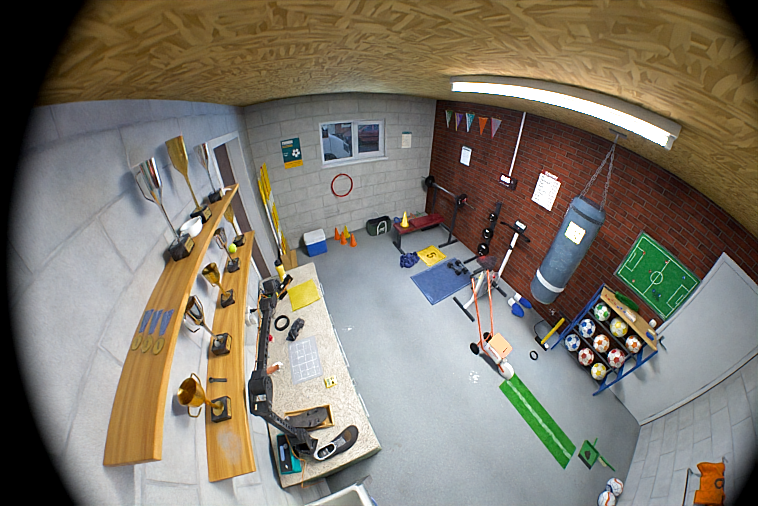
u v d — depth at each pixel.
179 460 0.209
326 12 0.270
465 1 0.222
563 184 1.837
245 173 1.795
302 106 2.221
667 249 0.913
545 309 2.468
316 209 3.263
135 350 0.210
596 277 1.705
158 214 0.422
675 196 0.761
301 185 2.883
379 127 3.094
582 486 0.876
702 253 0.588
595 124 0.911
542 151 1.939
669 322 0.916
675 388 0.763
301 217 3.180
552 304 2.346
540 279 1.605
